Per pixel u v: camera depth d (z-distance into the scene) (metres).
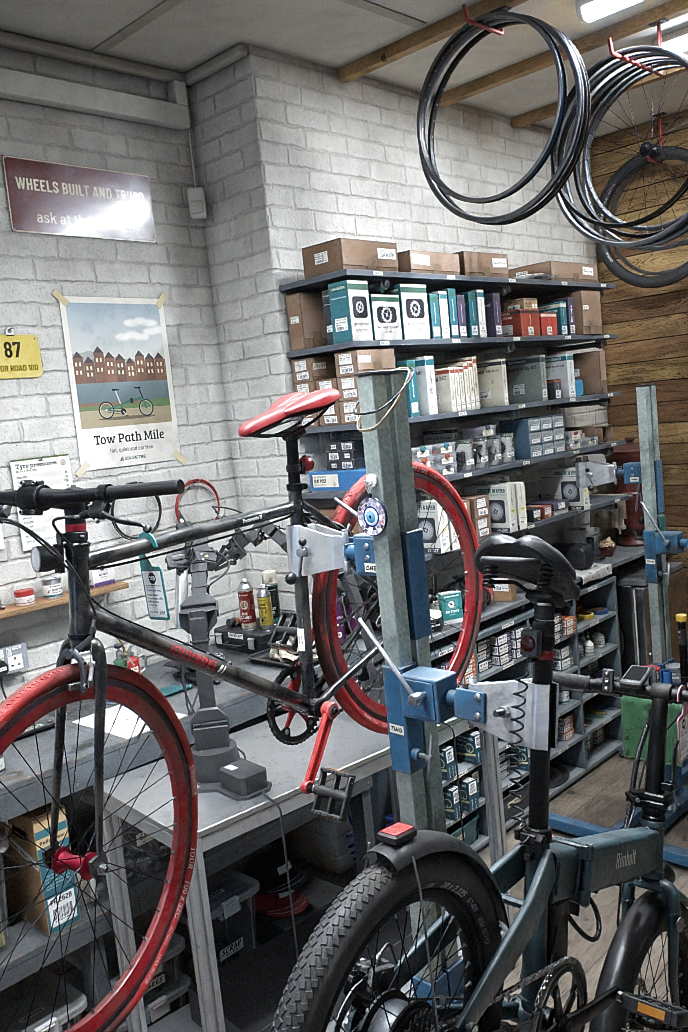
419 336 3.325
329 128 3.443
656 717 1.960
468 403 3.538
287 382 3.307
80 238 3.094
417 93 3.818
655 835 1.897
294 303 3.238
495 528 3.730
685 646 3.334
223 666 1.803
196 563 2.549
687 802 3.721
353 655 3.191
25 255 2.952
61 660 1.564
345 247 3.072
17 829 2.647
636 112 4.440
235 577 3.598
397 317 3.236
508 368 4.027
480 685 1.601
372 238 3.626
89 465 3.123
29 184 2.956
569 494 4.146
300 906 3.106
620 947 1.831
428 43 3.197
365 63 3.370
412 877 1.202
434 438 3.819
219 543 3.540
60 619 3.056
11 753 2.516
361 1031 1.200
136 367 3.255
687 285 4.611
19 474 2.935
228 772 2.268
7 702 1.421
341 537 1.883
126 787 2.378
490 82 3.693
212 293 3.497
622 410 4.963
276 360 3.313
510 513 3.680
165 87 3.336
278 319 3.276
